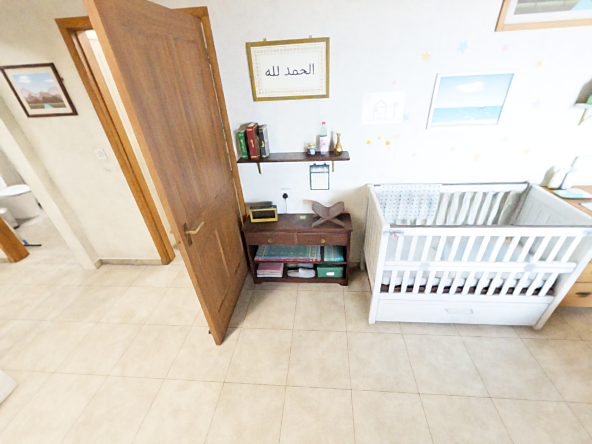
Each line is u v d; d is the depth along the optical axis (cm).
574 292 198.5
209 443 146.6
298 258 233.3
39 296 253.4
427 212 220.3
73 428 156.2
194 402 165.2
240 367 183.0
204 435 149.9
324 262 231.6
